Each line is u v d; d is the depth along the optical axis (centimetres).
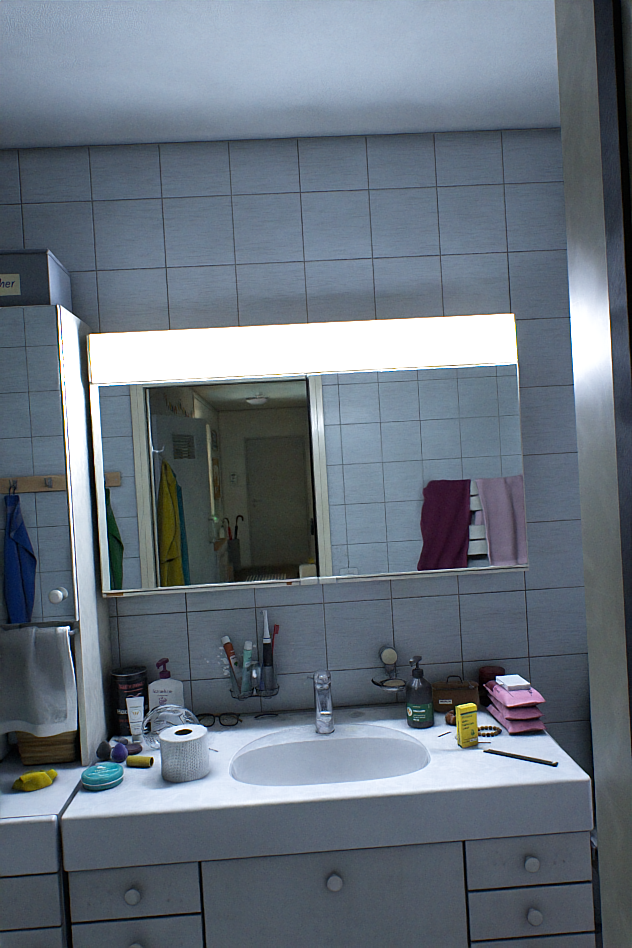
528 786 162.6
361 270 217.1
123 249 214.1
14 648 178.6
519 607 220.4
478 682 220.1
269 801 160.8
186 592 216.1
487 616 220.0
